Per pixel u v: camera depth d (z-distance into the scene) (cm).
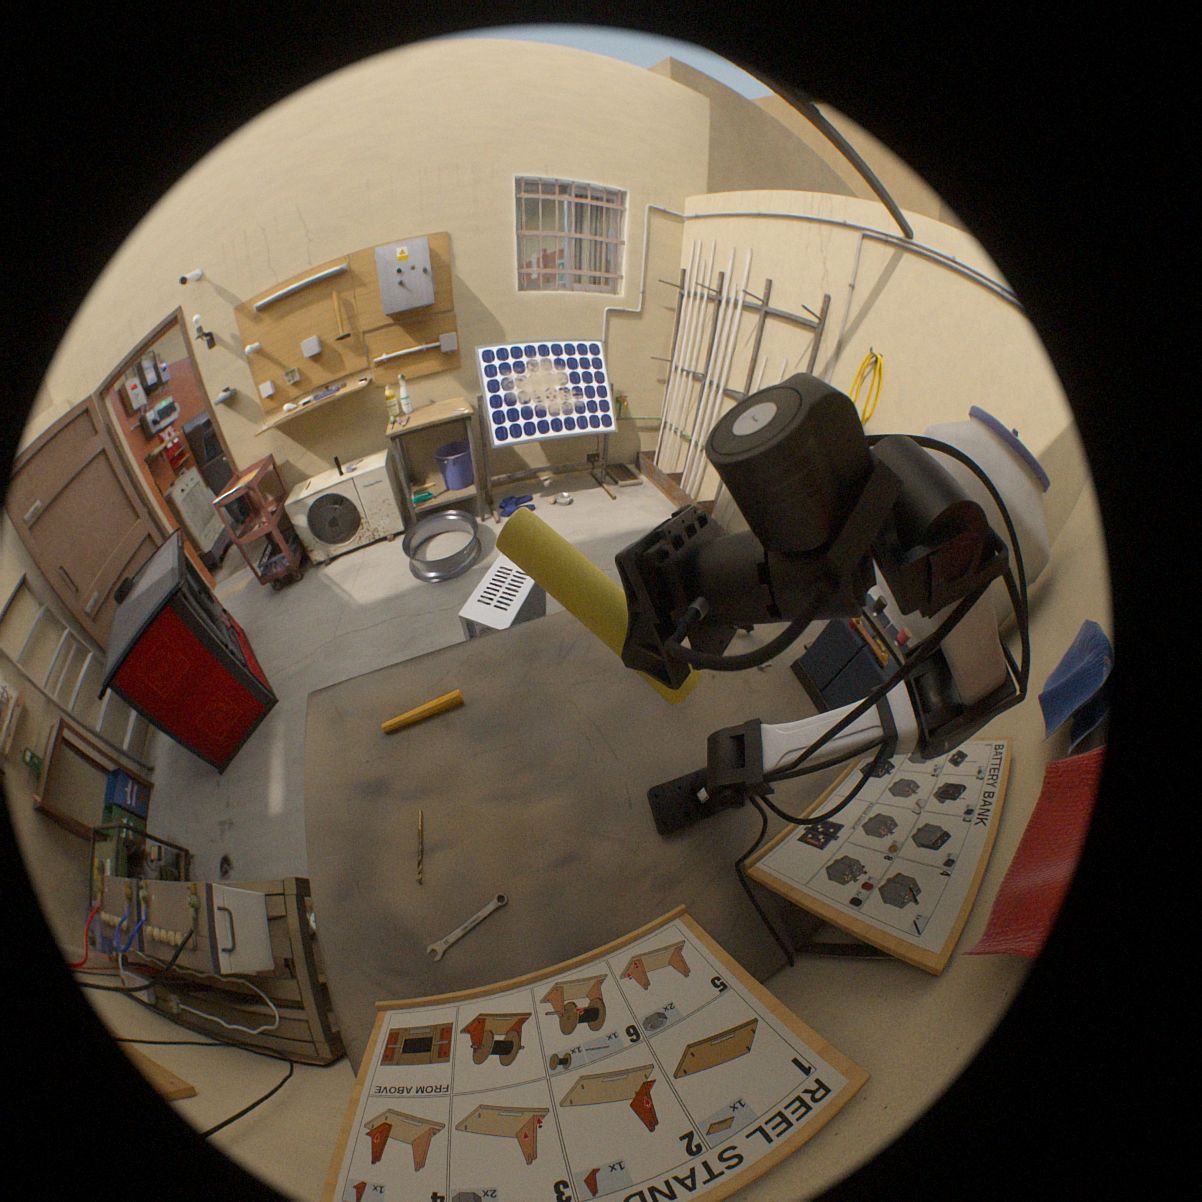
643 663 27.5
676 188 94.0
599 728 51.4
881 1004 9.8
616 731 51.1
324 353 128.4
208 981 27.1
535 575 30.1
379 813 42.9
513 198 94.9
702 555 19.5
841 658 44.5
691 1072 13.0
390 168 56.6
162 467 139.8
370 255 96.2
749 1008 16.8
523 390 174.9
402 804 44.0
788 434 8.6
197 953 21.8
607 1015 22.5
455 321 148.5
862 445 8.1
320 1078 20.8
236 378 106.6
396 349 147.4
